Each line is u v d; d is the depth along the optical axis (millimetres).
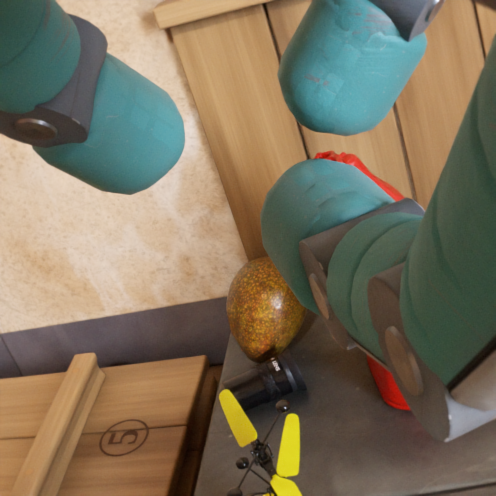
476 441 580
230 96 761
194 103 782
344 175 119
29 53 100
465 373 60
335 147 776
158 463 720
